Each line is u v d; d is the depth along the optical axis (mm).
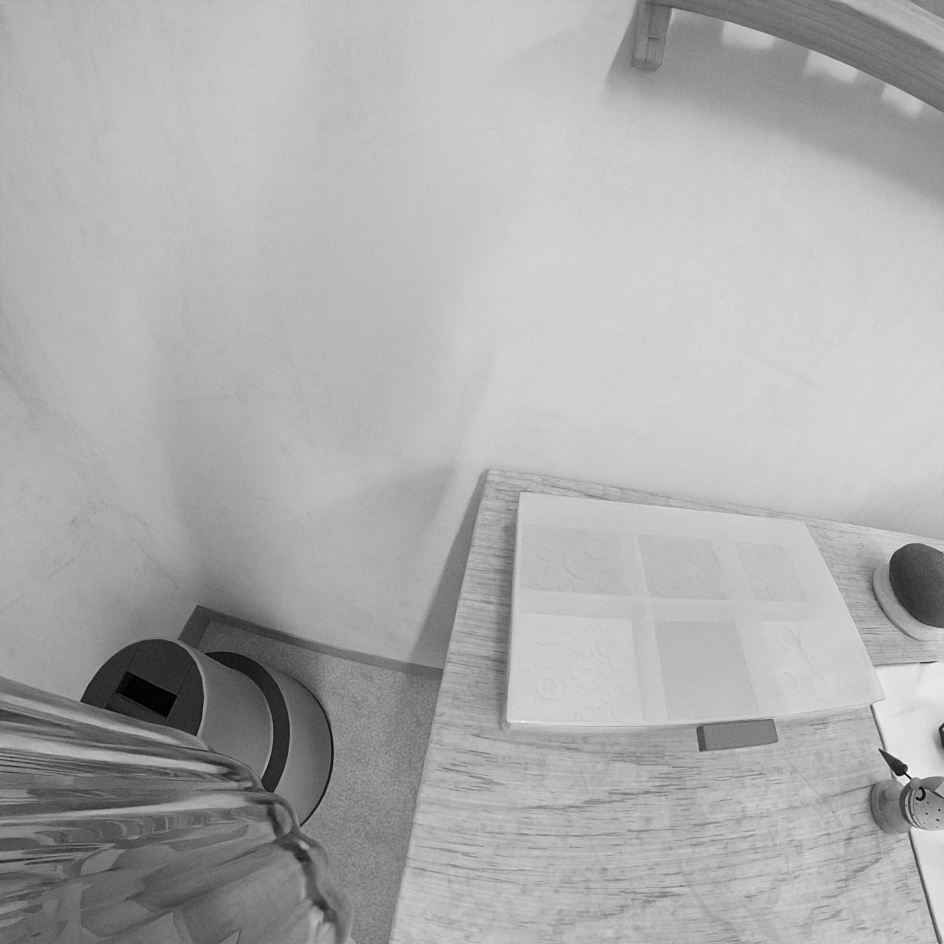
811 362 230
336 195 196
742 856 117
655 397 278
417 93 151
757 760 149
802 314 207
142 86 131
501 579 224
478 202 196
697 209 179
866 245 163
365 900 504
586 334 251
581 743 159
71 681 461
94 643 522
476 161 178
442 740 157
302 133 166
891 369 214
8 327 269
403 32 126
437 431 331
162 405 343
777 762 147
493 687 178
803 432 273
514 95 149
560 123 157
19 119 127
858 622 207
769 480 316
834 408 251
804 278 190
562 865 120
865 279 178
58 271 224
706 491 338
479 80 144
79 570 495
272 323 267
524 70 139
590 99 146
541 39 126
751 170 155
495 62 137
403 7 116
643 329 241
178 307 257
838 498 317
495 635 198
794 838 119
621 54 126
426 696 830
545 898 110
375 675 853
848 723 158
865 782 133
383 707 800
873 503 312
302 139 169
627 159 166
